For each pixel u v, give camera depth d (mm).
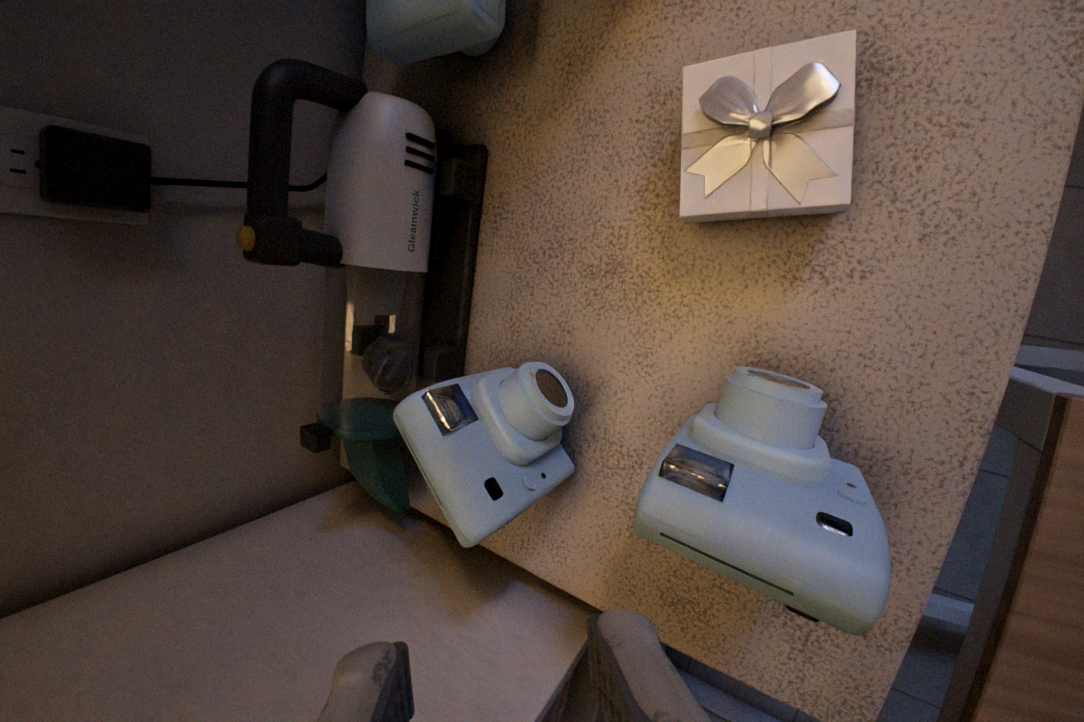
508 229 363
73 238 286
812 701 275
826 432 259
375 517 482
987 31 200
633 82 298
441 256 389
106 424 326
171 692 256
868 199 236
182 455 381
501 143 359
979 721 254
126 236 314
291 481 487
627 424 325
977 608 286
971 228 214
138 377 340
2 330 262
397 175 316
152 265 333
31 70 245
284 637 314
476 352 394
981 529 876
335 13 413
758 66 225
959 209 216
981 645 271
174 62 313
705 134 242
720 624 303
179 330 360
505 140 356
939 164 218
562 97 326
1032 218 200
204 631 305
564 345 347
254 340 419
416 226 338
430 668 311
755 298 272
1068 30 183
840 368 252
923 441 234
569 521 361
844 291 247
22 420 279
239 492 436
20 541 287
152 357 346
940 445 230
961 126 211
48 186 246
